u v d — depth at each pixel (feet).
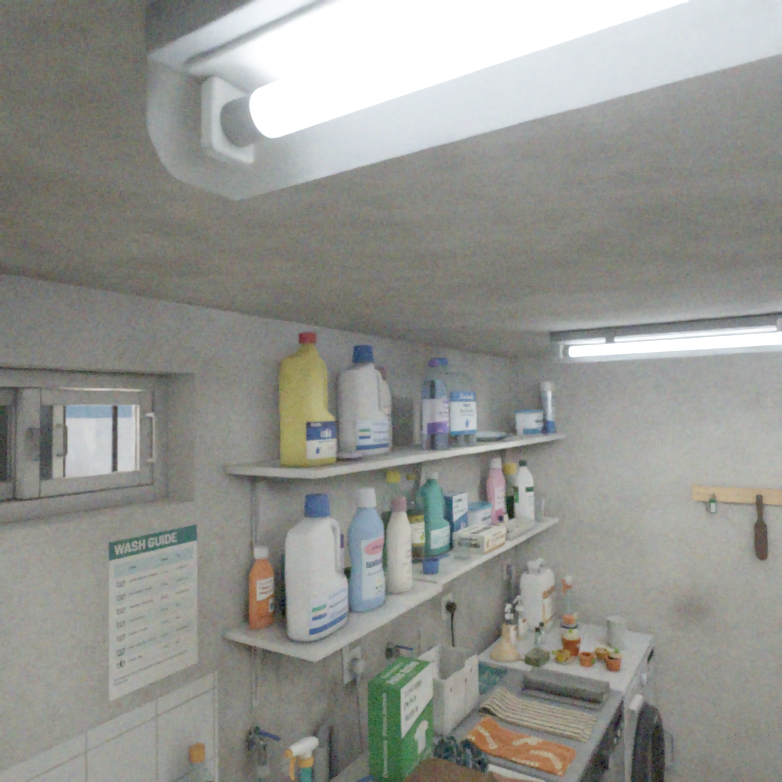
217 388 4.611
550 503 9.311
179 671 4.216
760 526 7.708
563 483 9.216
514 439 7.761
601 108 1.609
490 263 3.319
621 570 8.734
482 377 8.798
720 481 8.108
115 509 4.049
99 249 2.899
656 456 8.538
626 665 7.428
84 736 3.620
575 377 9.173
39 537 3.455
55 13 1.186
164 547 4.153
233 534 4.686
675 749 7.938
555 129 1.727
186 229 2.610
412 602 5.165
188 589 4.306
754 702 7.813
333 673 5.646
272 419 5.101
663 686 8.389
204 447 4.483
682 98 1.561
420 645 7.008
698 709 8.151
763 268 3.541
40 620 3.439
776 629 7.715
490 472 8.491
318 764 5.226
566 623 8.162
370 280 3.703
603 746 5.912
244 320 4.876
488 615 8.646
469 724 6.106
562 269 3.491
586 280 3.805
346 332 6.036
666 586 8.413
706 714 8.098
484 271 3.510
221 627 4.548
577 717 6.129
